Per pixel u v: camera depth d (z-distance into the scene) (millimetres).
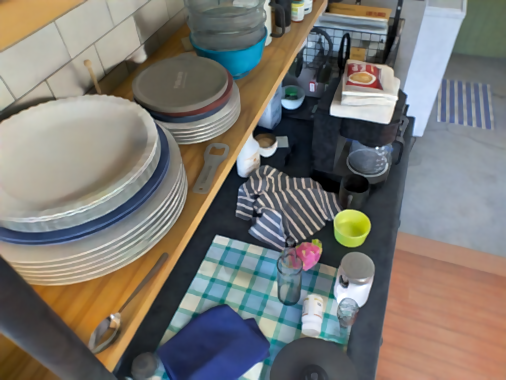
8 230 439
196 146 650
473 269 2173
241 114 706
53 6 257
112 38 746
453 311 2015
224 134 669
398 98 1224
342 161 1414
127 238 455
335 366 947
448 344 1904
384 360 1863
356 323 1048
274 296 1108
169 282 1150
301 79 1699
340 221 1258
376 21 1259
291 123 1638
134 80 647
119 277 487
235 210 1327
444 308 2027
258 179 1364
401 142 1276
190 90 625
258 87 763
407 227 2380
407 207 2485
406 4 1353
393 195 1348
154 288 479
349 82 1117
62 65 650
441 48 2417
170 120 614
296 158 1492
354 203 1273
